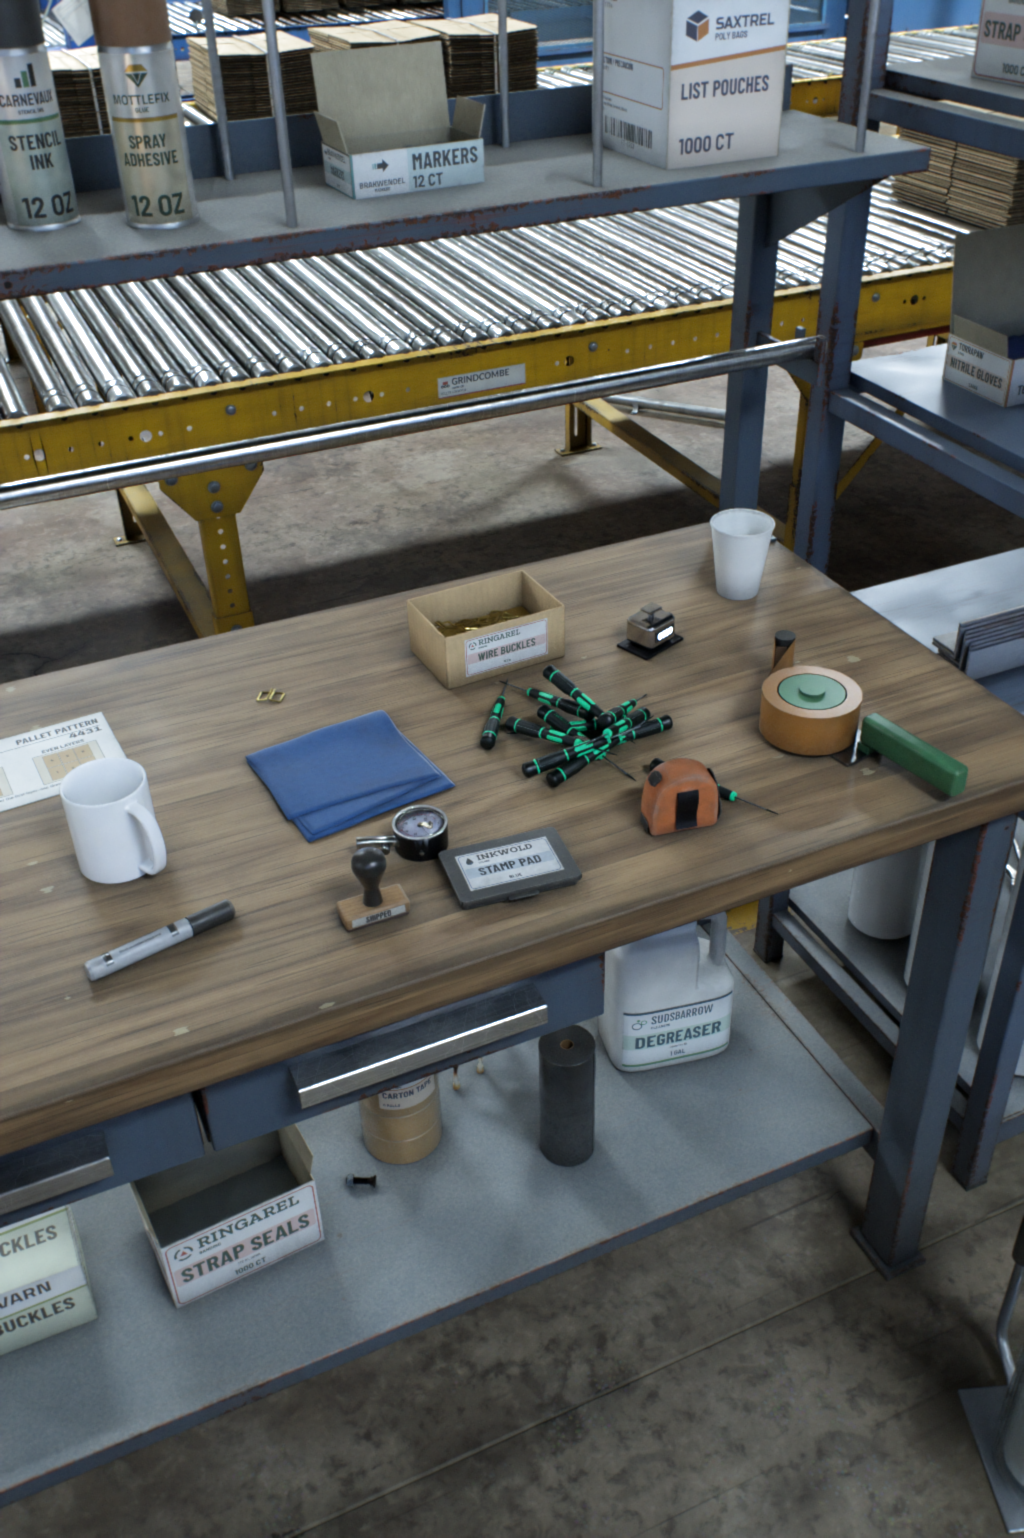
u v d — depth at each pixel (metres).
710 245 3.394
